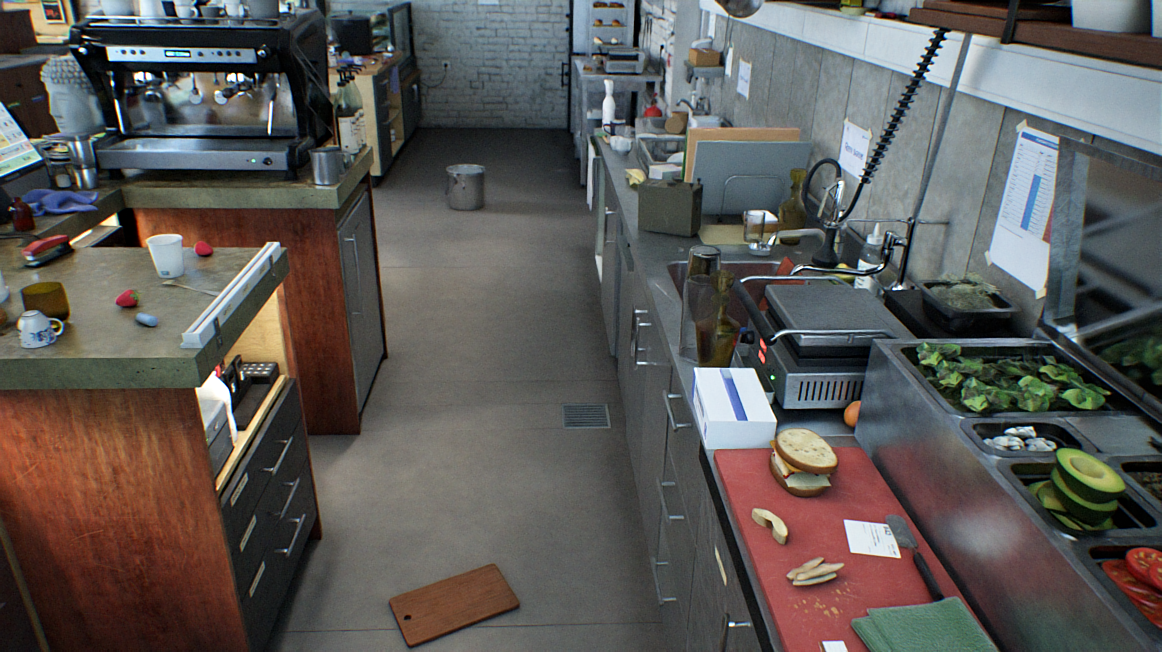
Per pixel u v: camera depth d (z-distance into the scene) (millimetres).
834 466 1369
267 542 2081
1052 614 985
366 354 3346
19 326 1601
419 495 2819
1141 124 1263
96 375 1598
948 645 1066
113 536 1767
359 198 3290
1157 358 1245
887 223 2295
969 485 1172
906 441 1371
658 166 3195
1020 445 1198
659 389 2165
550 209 6022
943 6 1528
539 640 2233
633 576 2471
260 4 2657
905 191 2182
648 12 7159
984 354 1496
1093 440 1199
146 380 1608
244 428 2028
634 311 2394
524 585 2426
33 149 2423
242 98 2870
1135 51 1029
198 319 1672
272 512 2083
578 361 3774
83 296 1857
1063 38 1169
